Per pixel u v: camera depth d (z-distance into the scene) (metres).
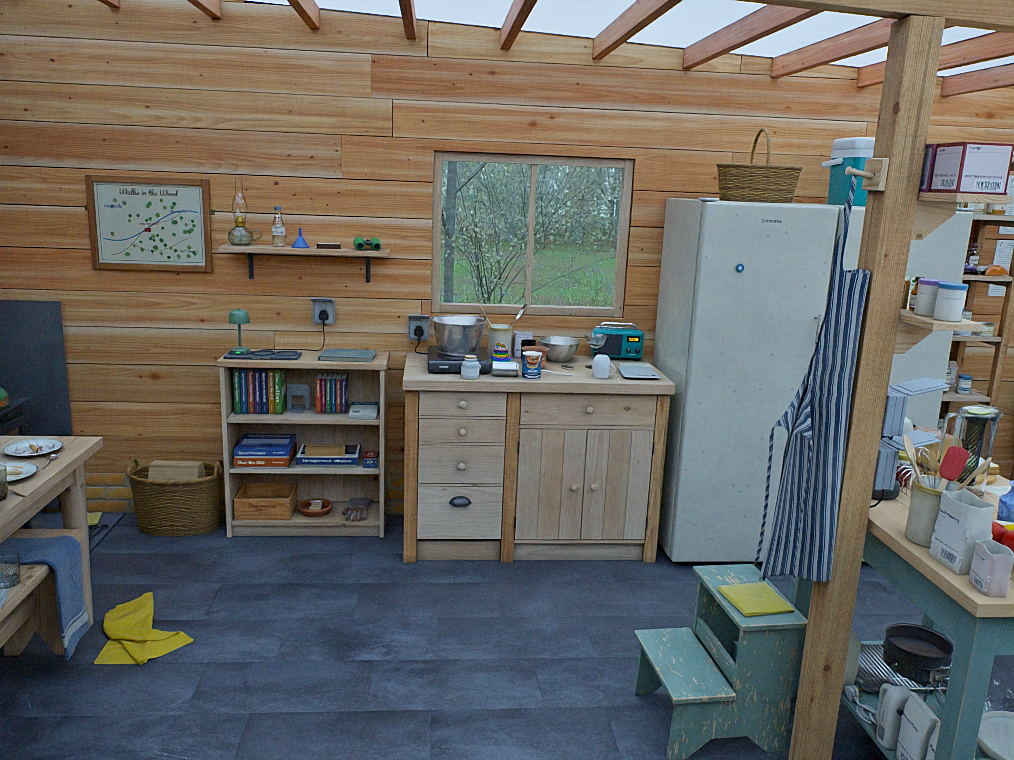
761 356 3.664
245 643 3.140
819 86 4.041
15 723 2.641
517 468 3.953
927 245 3.605
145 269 3.958
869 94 4.070
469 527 3.828
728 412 3.715
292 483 4.254
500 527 3.841
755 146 3.802
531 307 4.214
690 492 3.794
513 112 3.952
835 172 3.795
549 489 3.816
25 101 3.761
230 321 3.852
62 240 3.919
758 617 2.536
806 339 3.662
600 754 2.605
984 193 1.938
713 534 3.855
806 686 2.443
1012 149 1.917
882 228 2.085
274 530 4.069
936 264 3.629
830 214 3.535
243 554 3.870
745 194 3.855
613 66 3.939
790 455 2.254
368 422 3.962
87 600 3.175
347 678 2.947
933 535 2.071
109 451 4.182
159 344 4.074
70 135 3.811
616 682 2.987
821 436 2.233
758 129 4.067
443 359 3.731
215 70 3.796
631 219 4.123
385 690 2.887
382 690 2.886
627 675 3.033
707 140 4.059
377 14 3.796
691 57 3.823
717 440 3.743
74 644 2.934
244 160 3.901
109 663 2.977
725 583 2.747
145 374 4.104
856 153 3.636
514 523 3.837
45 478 2.706
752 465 3.787
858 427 2.212
